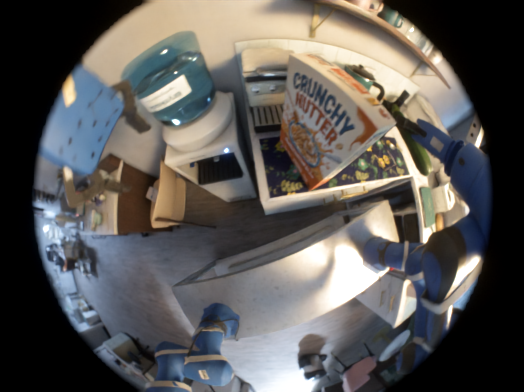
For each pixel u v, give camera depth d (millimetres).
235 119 450
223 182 744
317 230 1095
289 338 978
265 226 1267
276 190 406
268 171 419
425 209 342
